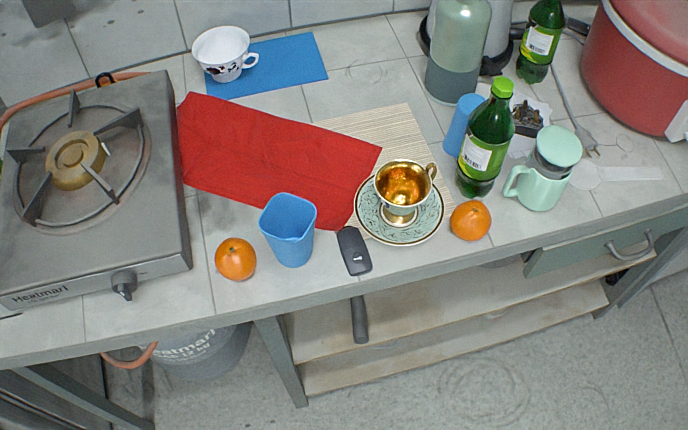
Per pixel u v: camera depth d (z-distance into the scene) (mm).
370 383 1470
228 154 854
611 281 1594
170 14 891
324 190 818
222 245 727
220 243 780
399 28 1010
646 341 1511
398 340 1398
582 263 1163
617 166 855
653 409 1399
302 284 750
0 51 805
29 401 932
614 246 897
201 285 748
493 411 1425
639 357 1486
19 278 662
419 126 887
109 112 802
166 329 726
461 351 1382
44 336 701
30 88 911
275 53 969
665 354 1485
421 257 771
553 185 733
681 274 1623
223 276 733
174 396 1440
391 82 936
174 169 755
